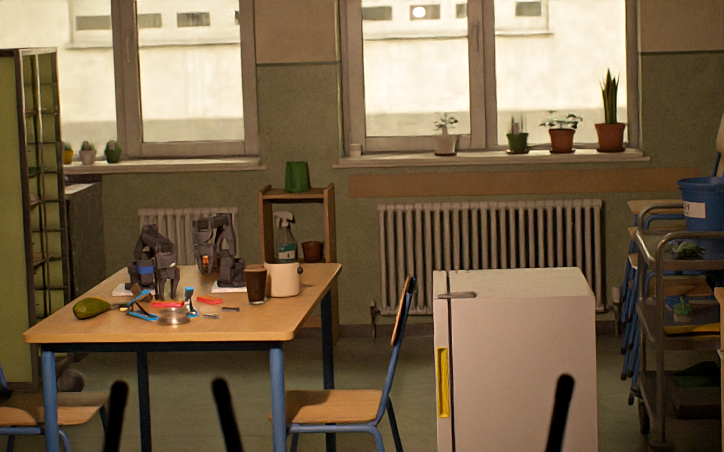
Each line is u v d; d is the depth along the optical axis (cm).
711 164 778.2
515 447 446.4
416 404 664.2
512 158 779.2
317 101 792.5
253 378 720.7
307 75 791.6
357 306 801.3
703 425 533.2
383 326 800.4
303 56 790.8
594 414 444.6
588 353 443.0
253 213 801.2
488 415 445.8
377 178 793.1
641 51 775.6
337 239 798.7
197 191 802.6
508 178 787.2
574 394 444.3
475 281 469.4
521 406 445.2
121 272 565.0
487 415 445.8
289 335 452.4
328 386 567.2
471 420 446.1
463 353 444.3
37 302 695.3
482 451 446.9
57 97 685.2
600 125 779.8
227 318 474.0
